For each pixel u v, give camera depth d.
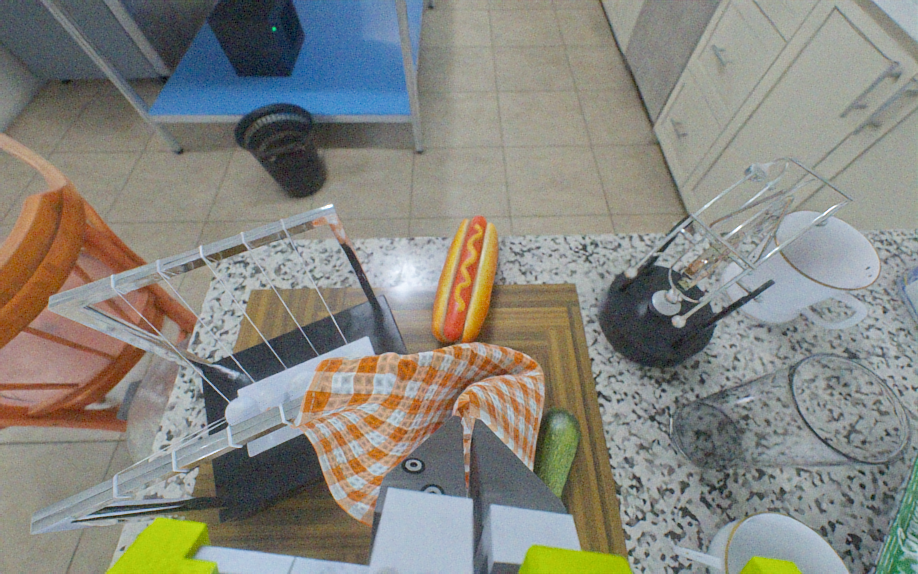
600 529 0.307
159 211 1.646
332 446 0.234
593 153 1.835
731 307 0.297
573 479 0.325
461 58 2.223
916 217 0.771
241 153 1.824
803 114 1.018
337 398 0.175
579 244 0.447
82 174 1.752
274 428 0.175
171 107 1.638
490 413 0.192
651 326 0.363
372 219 1.629
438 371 0.216
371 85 1.720
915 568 0.261
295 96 1.679
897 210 0.804
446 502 0.094
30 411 0.754
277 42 1.624
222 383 0.325
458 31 2.366
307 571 0.087
